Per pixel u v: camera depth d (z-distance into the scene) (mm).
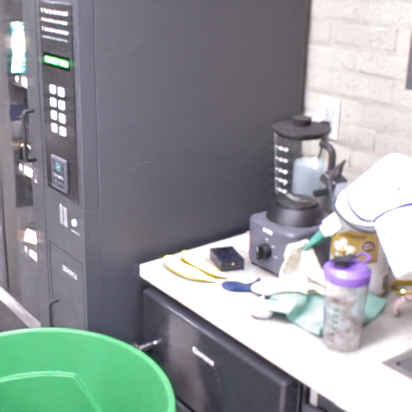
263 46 2091
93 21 1814
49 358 2026
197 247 2180
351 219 1593
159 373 1787
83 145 1896
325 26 2131
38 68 2028
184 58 1973
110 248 2027
